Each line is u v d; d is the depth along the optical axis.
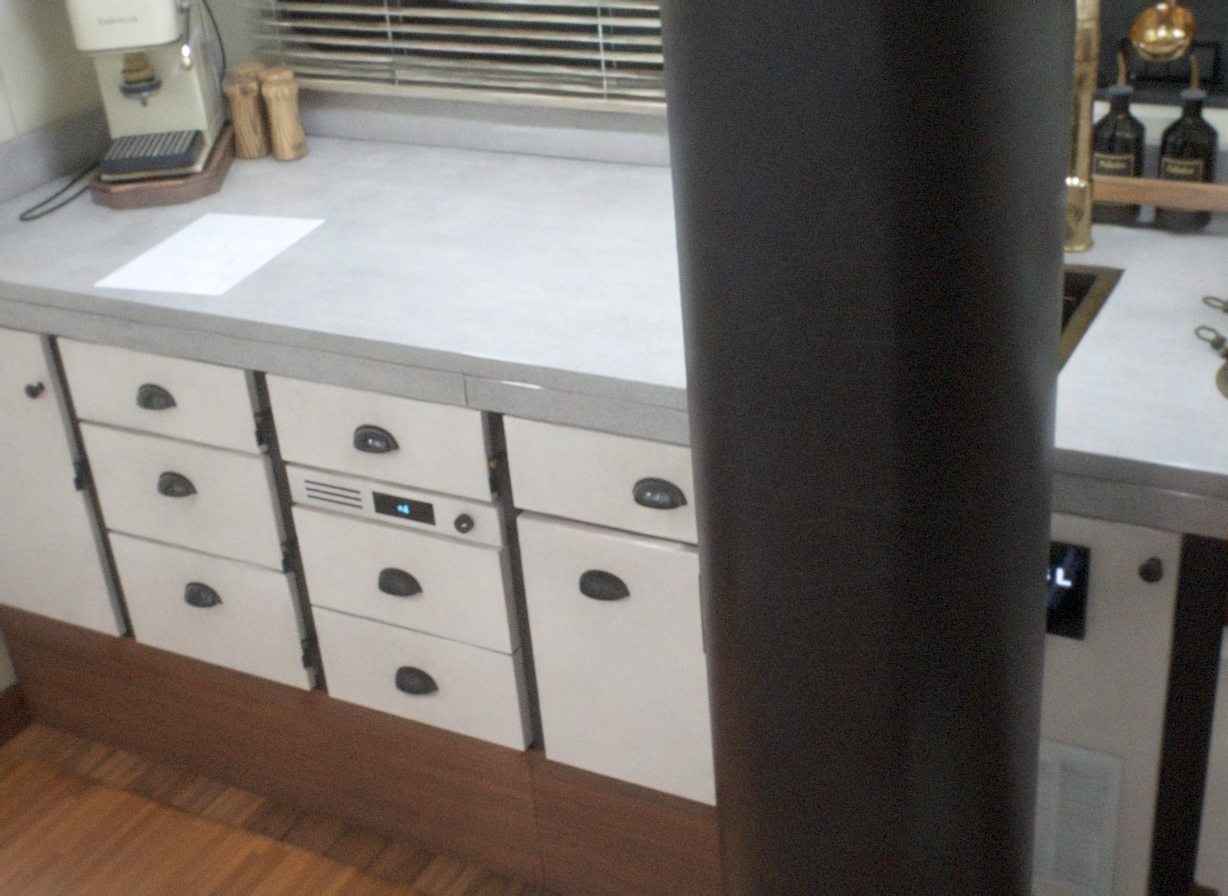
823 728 1.387
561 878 2.424
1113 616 1.736
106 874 2.556
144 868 2.561
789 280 1.197
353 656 2.373
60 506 2.548
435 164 2.683
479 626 2.216
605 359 1.950
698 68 1.174
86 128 2.818
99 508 2.533
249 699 2.592
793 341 1.220
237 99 2.745
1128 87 2.148
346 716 2.493
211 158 2.712
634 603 2.059
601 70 2.540
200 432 2.308
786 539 1.311
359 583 2.293
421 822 2.525
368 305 2.162
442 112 2.728
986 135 1.138
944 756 1.392
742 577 1.367
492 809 2.428
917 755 1.386
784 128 1.142
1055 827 1.898
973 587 1.319
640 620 2.068
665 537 2.014
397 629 2.299
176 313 2.214
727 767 1.511
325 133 2.869
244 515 2.345
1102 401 1.752
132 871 2.557
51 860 2.595
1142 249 2.120
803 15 1.097
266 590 2.399
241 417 2.252
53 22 2.737
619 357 1.952
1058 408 1.746
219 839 2.608
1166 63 5.781
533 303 2.122
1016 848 1.506
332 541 2.280
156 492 2.418
